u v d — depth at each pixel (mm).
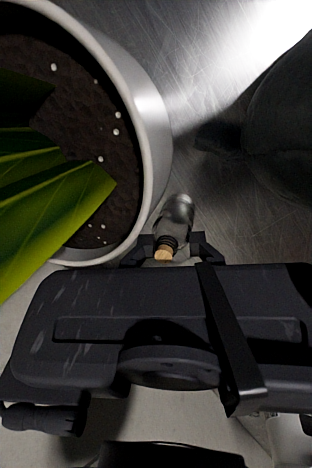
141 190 125
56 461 209
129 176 121
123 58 98
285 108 111
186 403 401
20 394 114
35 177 91
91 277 150
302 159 111
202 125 203
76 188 95
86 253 160
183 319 120
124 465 72
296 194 131
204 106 195
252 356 91
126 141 111
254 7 155
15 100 98
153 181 106
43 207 76
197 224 261
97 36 87
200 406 432
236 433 504
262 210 231
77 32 79
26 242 64
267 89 126
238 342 97
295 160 115
